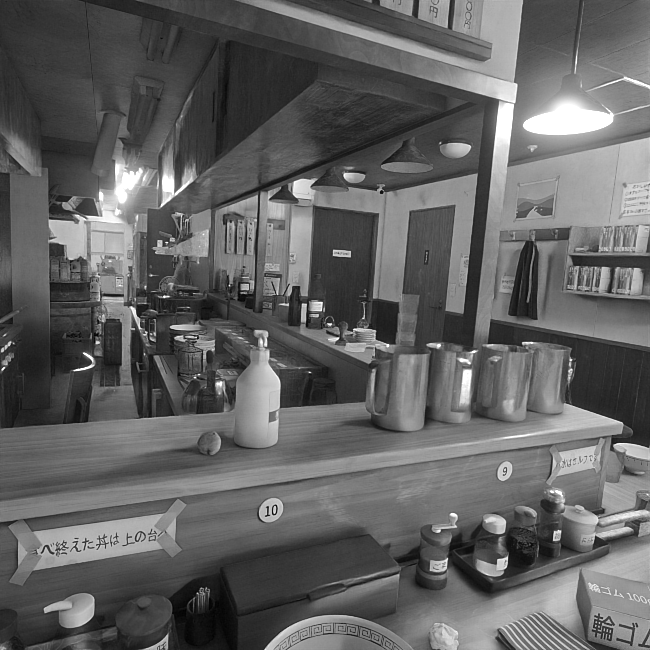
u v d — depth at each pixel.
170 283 4.844
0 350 2.871
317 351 2.037
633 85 2.341
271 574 0.715
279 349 2.245
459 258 4.670
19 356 3.915
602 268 3.184
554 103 1.436
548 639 0.720
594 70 2.202
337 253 5.819
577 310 3.495
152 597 0.664
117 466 0.714
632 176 3.132
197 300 3.364
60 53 2.399
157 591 0.712
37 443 0.779
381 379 0.955
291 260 5.500
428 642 0.709
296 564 0.742
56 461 0.718
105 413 4.006
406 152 2.232
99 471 0.694
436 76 1.010
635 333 3.110
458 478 0.934
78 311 5.739
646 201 3.043
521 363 1.039
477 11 1.015
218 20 0.816
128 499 0.660
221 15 0.817
